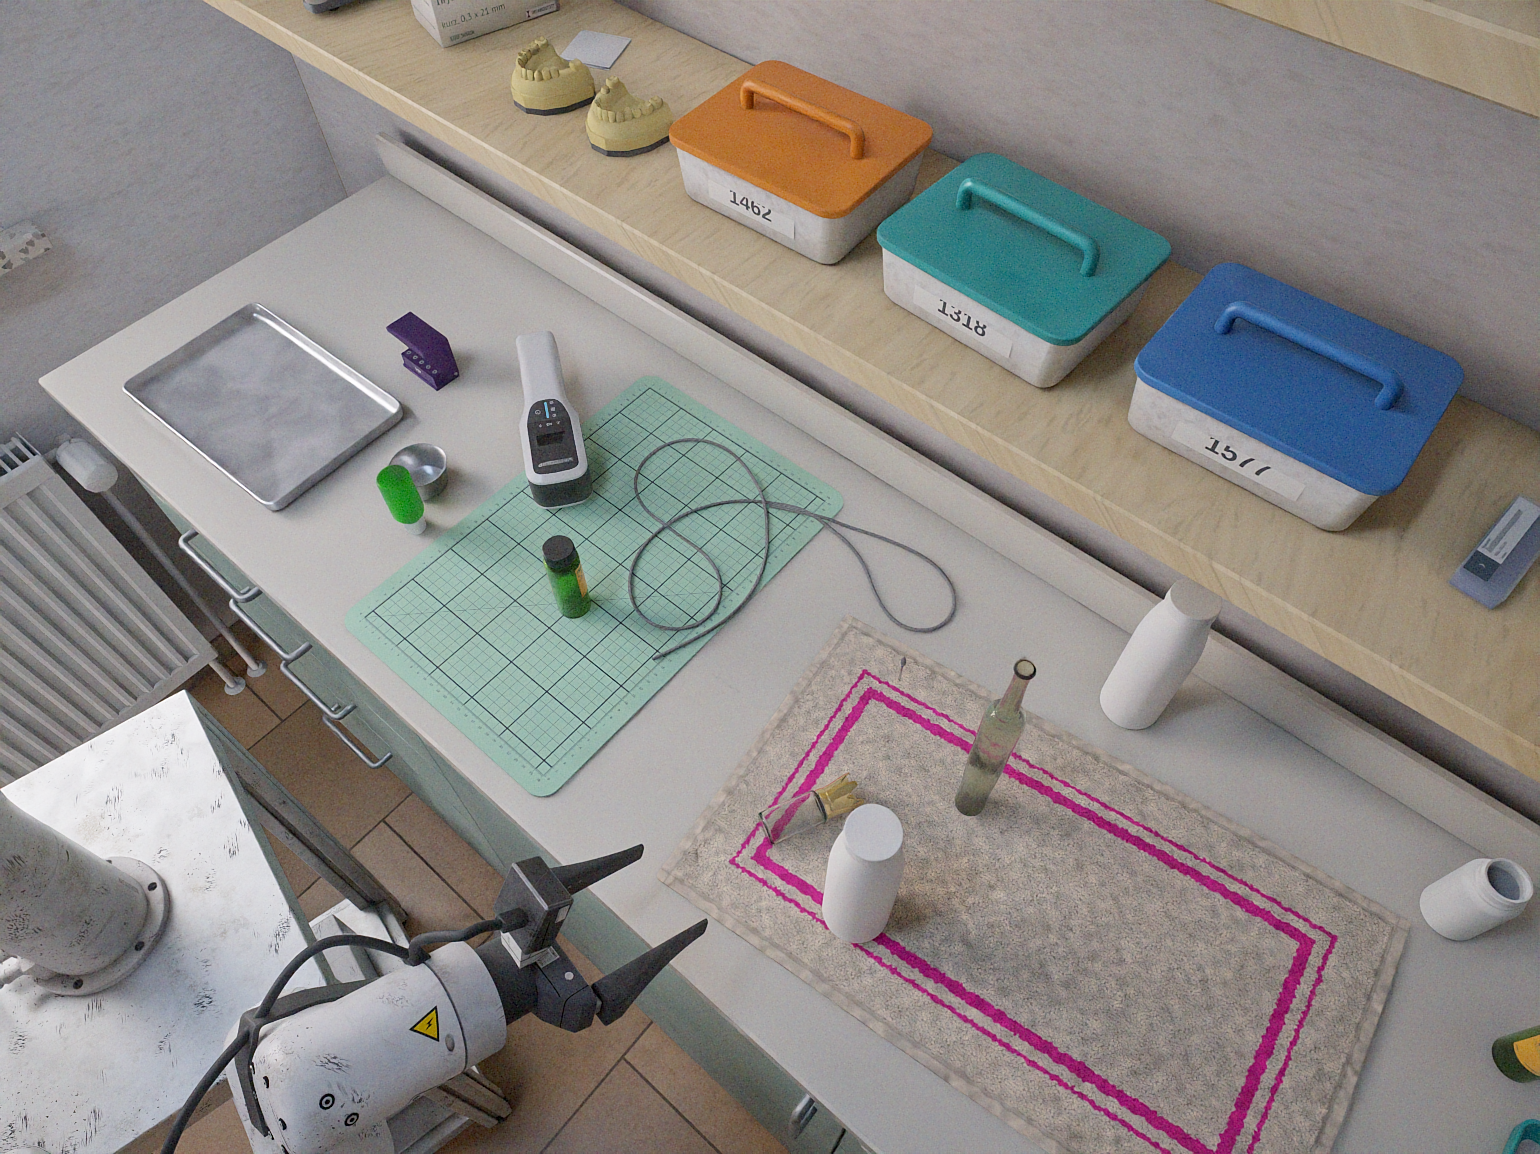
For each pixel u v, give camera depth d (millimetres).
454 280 1315
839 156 734
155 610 1709
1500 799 886
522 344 1164
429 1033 618
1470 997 826
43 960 887
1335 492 586
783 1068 807
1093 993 826
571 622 1025
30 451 1454
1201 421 614
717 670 997
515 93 856
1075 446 655
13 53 1225
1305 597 590
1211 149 686
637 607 1030
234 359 1232
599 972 1692
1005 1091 786
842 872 735
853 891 741
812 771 933
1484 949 847
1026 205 664
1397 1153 765
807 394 1119
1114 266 666
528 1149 1549
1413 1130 774
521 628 1021
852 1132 784
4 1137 868
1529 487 635
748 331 1175
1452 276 637
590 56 908
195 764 1057
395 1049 605
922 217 695
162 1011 923
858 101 772
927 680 985
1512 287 619
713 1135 1559
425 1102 1450
